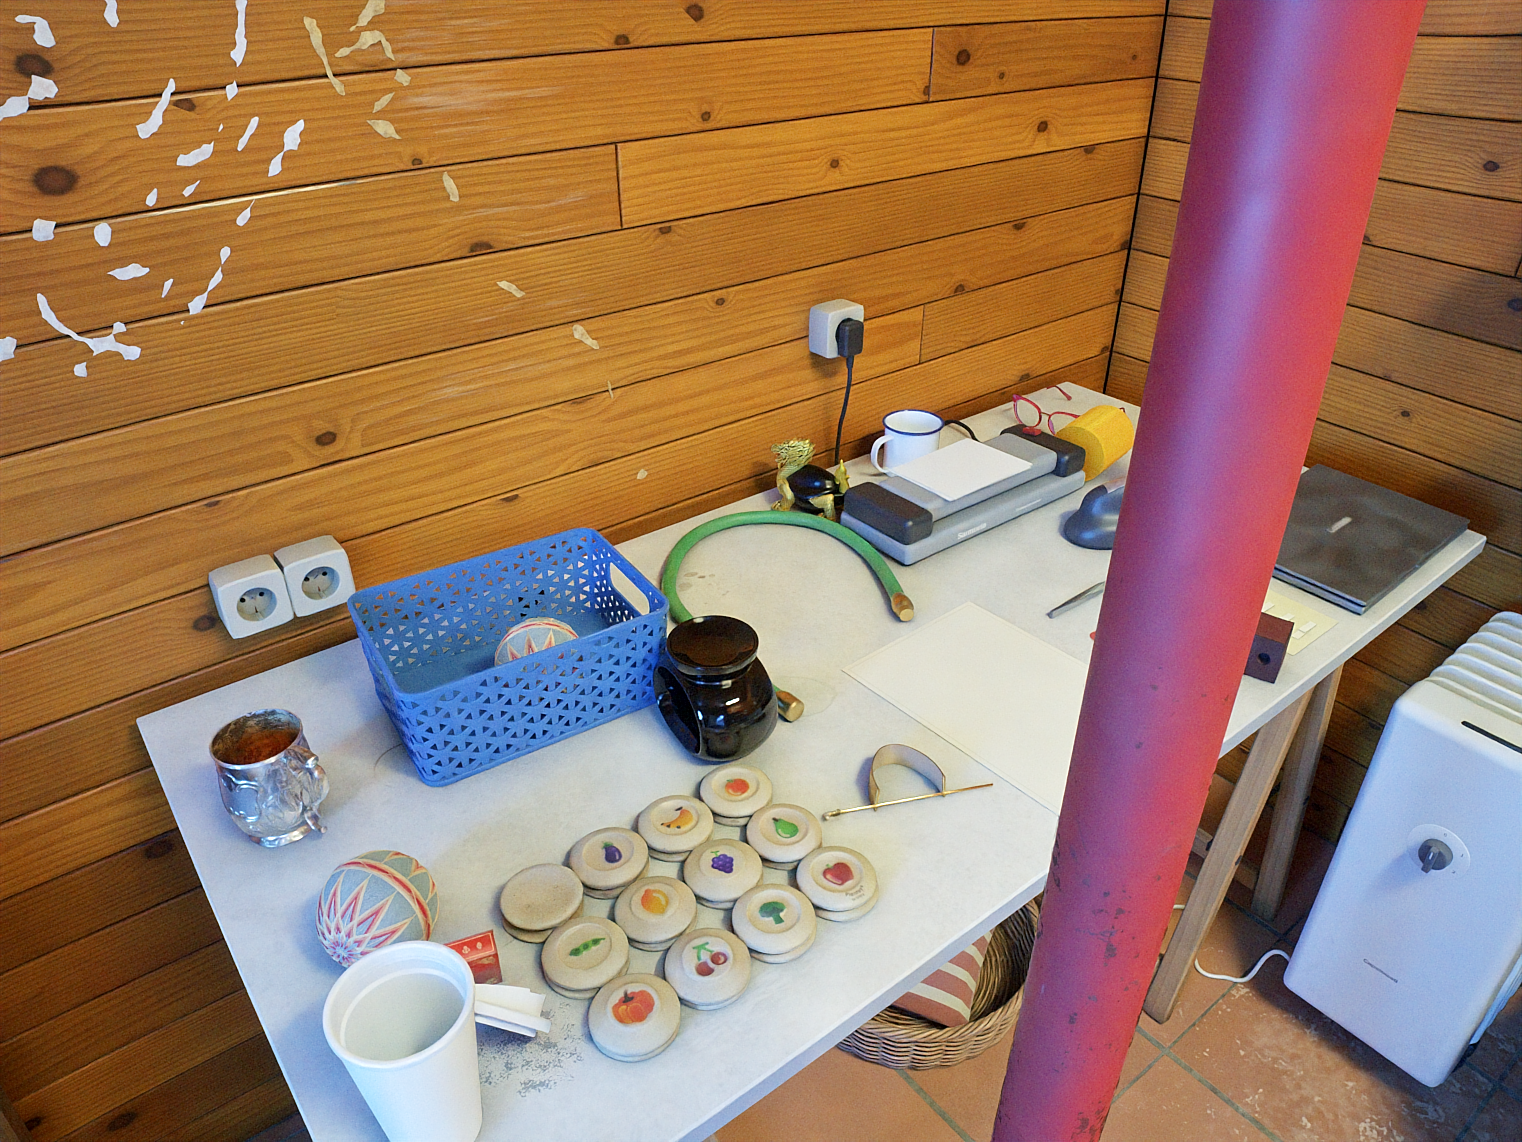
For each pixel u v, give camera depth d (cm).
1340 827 185.9
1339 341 159.5
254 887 87.7
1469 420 147.7
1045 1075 45.7
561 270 118.2
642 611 123.0
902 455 149.9
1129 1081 149.7
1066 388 181.7
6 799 103.7
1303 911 175.4
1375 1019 142.3
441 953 66.2
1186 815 37.1
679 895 84.5
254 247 97.8
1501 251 137.7
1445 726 122.6
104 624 103.1
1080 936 40.9
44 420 92.5
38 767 104.4
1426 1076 138.7
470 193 108.4
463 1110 65.8
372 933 75.5
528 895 84.7
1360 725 176.7
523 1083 72.6
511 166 109.9
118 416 96.3
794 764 100.2
